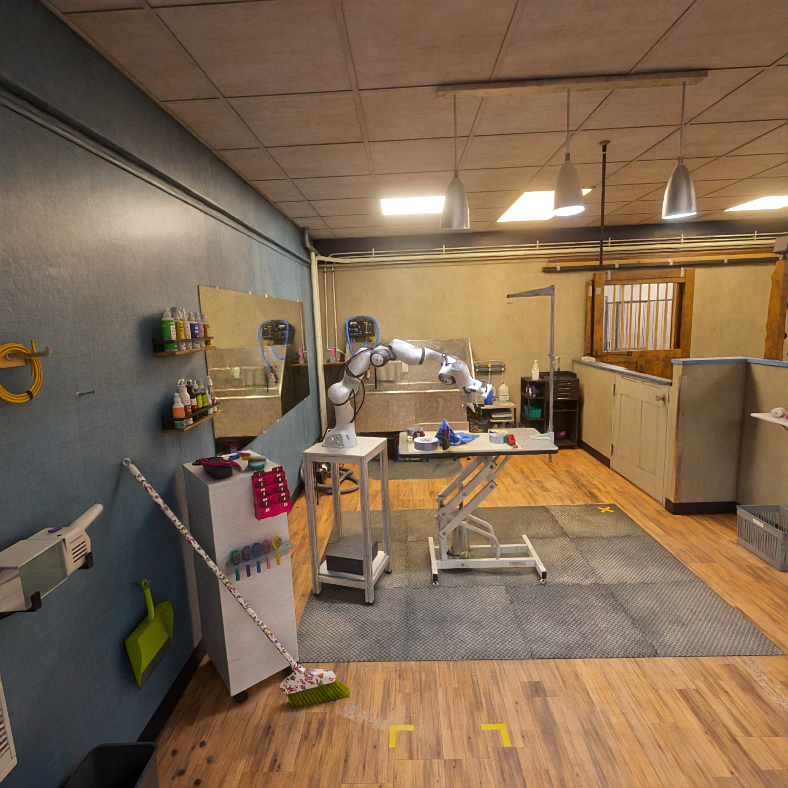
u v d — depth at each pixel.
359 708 2.003
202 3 1.472
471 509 2.900
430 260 5.688
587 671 2.157
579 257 5.668
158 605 1.900
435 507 4.092
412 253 5.681
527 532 3.532
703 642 2.299
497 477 4.784
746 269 5.637
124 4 1.462
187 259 2.344
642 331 8.776
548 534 3.486
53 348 1.428
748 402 3.548
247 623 2.024
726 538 3.337
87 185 1.610
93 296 1.621
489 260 5.703
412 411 5.304
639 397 4.242
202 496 1.959
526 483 4.581
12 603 1.106
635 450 4.352
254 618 1.935
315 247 5.737
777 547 2.899
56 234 1.457
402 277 5.766
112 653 1.654
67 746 1.427
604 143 2.812
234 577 1.966
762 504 3.444
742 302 5.700
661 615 2.514
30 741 1.291
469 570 3.037
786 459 3.211
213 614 2.078
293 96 2.088
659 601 2.635
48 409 1.399
